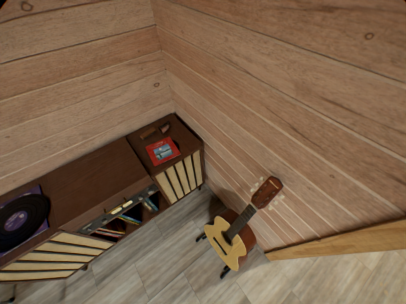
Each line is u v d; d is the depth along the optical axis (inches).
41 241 31.24
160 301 48.15
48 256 36.03
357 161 16.09
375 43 11.25
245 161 33.84
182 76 36.55
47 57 27.89
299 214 28.24
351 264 51.96
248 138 28.83
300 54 15.20
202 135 45.31
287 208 30.27
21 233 31.85
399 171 13.89
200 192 67.76
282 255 42.21
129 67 36.45
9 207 35.00
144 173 37.75
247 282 50.05
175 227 60.08
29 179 39.37
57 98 32.31
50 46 27.28
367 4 10.65
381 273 50.50
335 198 20.46
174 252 55.38
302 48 15.06
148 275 51.86
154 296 48.84
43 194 36.90
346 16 11.68
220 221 40.65
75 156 42.52
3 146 32.27
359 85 13.02
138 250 56.03
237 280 50.41
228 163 41.12
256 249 55.11
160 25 32.68
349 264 51.97
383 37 10.84
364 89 12.91
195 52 28.04
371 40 11.33
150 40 35.45
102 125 41.49
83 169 38.93
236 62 21.91
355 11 11.23
